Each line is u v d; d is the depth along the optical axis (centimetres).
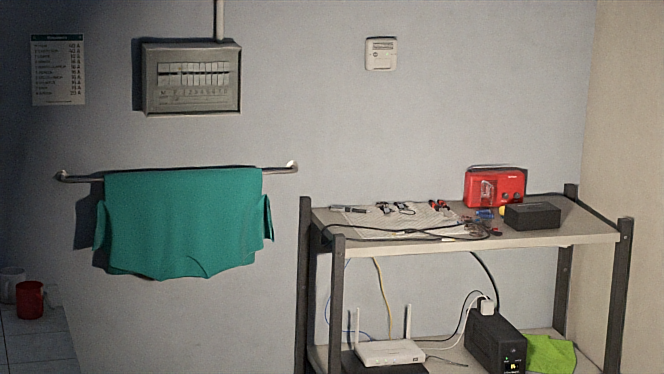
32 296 393.8
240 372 452.6
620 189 440.7
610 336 439.0
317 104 433.2
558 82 454.8
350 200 446.0
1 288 405.8
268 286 446.6
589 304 465.6
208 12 415.0
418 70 439.6
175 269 426.5
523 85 451.6
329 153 439.2
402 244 409.9
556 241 423.3
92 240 425.3
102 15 406.4
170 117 411.3
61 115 411.5
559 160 463.4
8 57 402.3
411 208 443.3
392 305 461.4
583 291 469.4
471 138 451.8
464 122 449.4
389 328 463.6
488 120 451.7
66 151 415.0
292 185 438.8
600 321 458.5
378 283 457.6
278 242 443.1
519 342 431.1
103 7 405.8
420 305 464.4
